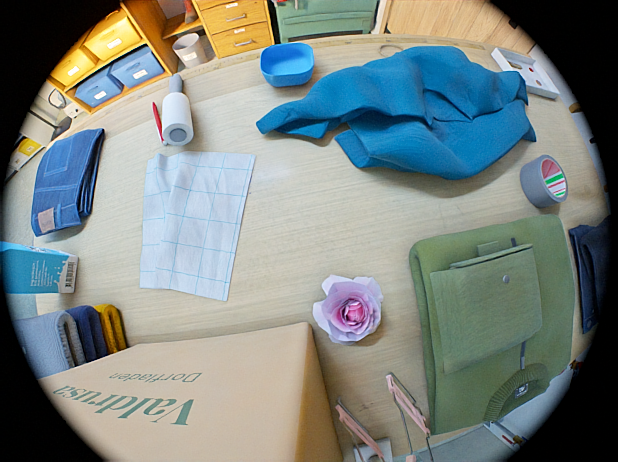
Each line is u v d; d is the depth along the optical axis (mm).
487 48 400
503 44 505
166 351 263
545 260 264
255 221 347
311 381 175
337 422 292
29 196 1444
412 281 322
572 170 337
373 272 327
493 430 890
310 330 287
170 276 335
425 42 400
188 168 356
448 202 338
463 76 303
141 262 341
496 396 240
